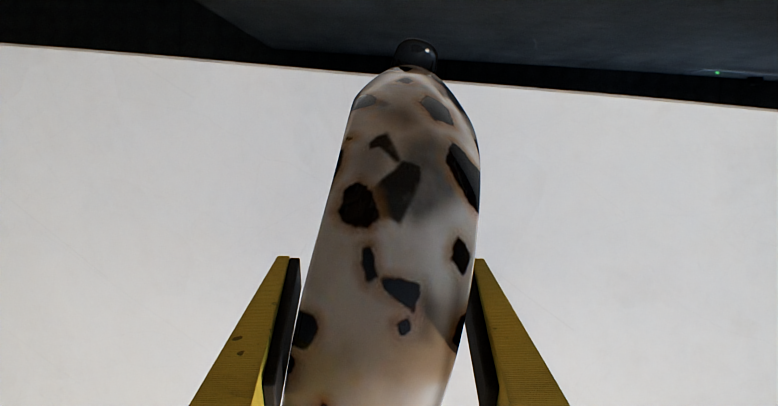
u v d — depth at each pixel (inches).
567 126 12.49
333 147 12.74
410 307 3.72
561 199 12.65
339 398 3.75
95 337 13.40
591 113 12.44
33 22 45.43
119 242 13.15
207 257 13.10
